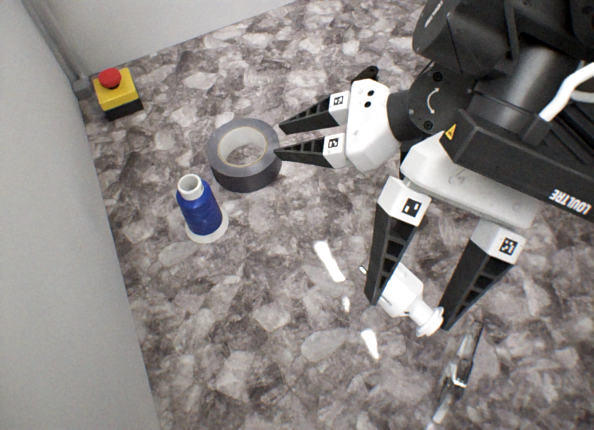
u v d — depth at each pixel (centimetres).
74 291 55.2
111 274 74.1
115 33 103.4
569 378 65.8
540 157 31.2
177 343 73.5
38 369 39.6
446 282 74.8
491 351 68.7
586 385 65.2
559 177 31.8
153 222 85.7
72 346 48.4
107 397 52.2
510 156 31.1
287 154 60.1
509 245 39.4
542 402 64.6
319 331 72.5
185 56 108.7
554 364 67.0
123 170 92.7
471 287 40.1
